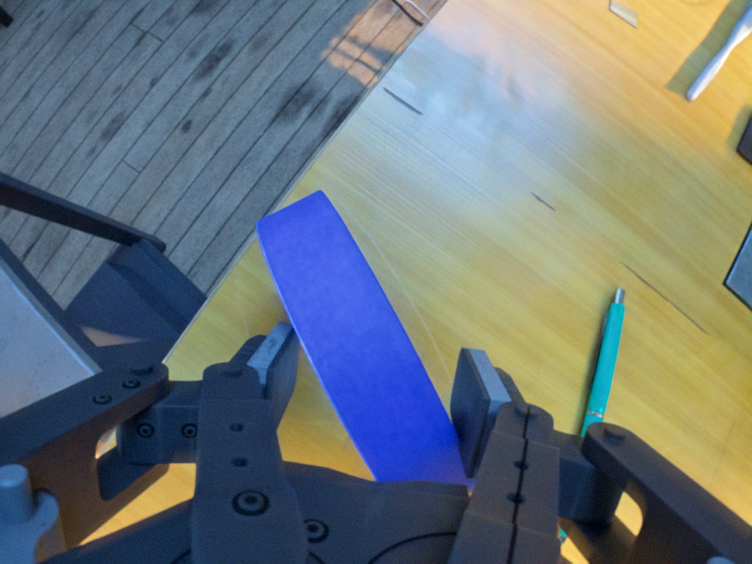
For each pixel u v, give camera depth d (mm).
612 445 88
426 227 245
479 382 115
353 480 73
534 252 246
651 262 248
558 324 243
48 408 73
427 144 249
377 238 244
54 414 72
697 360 243
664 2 265
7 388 312
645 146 254
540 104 254
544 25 259
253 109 1031
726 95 260
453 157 249
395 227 244
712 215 252
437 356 239
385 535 60
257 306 238
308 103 1036
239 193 1012
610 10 262
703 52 262
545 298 244
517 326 242
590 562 85
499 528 52
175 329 740
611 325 236
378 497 68
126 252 842
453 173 248
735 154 256
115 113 1020
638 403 240
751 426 241
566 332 242
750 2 268
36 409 72
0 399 311
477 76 254
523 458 72
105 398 80
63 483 68
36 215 559
